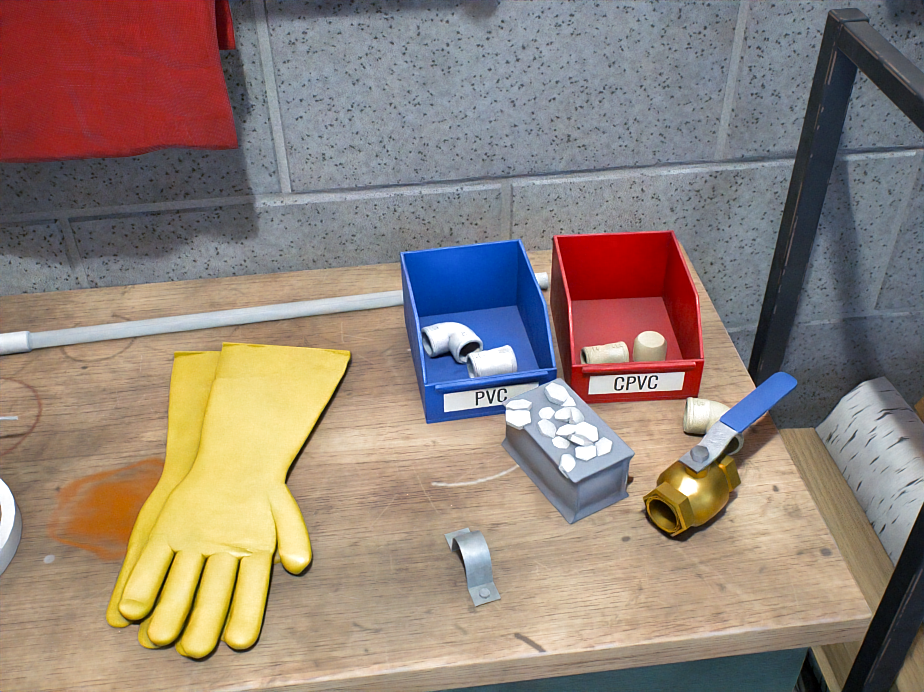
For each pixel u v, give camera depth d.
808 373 1.129
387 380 0.828
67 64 0.718
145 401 0.815
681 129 0.906
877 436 1.014
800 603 0.652
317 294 0.922
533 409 0.731
